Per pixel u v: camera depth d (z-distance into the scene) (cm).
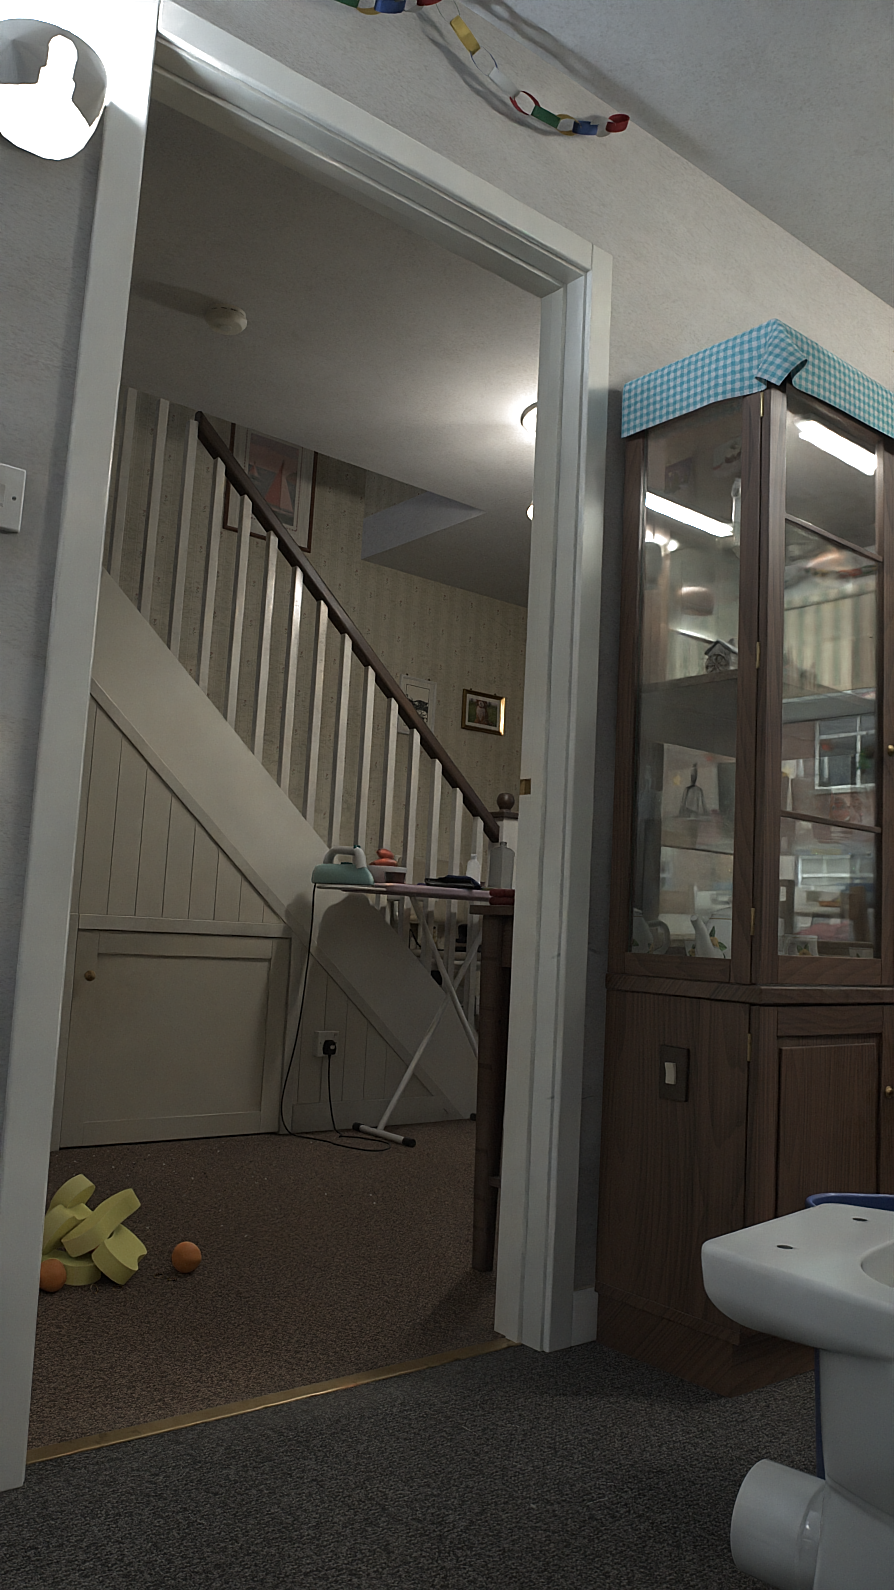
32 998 144.5
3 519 146.3
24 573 148.6
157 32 164.3
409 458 412.4
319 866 388.9
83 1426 157.9
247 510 391.6
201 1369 180.9
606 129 223.1
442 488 439.3
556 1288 198.3
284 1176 321.4
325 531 520.1
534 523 223.6
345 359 341.3
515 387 353.5
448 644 562.2
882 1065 205.8
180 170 256.3
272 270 295.5
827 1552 93.8
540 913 209.3
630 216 230.7
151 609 464.0
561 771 209.7
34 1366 177.7
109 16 160.4
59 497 152.1
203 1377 177.8
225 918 376.7
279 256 288.9
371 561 533.5
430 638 555.2
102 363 155.4
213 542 382.6
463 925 521.2
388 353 336.4
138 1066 355.6
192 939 368.9
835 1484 94.0
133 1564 124.6
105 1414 162.2
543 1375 186.3
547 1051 204.2
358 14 189.2
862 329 285.6
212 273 298.2
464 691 564.9
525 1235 202.5
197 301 312.5
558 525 218.1
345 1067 402.8
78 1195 231.8
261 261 291.6
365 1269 239.0
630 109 229.5
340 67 186.1
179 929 365.4
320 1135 385.7
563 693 211.7
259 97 176.1
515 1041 210.9
